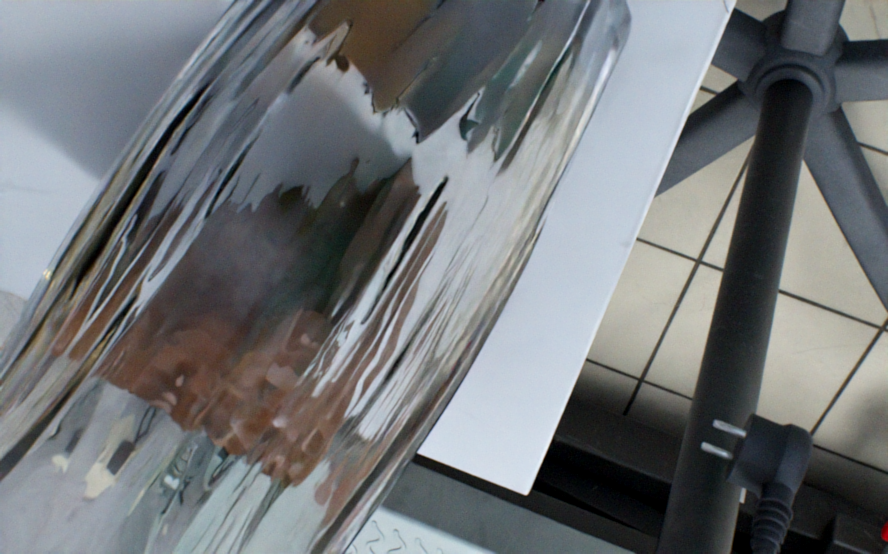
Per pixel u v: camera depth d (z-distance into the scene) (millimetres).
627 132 303
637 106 297
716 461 663
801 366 1347
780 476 587
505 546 1262
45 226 399
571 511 1332
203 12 320
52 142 371
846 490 1453
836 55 947
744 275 776
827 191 1024
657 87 291
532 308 353
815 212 1207
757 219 818
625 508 1406
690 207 1252
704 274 1304
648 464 1395
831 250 1231
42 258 411
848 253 1227
